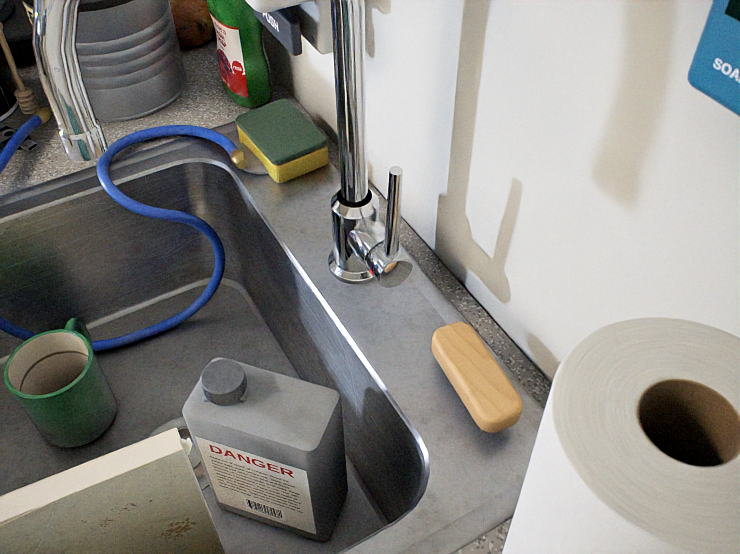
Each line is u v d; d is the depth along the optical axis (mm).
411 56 582
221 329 839
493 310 623
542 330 564
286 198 733
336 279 657
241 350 818
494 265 592
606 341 321
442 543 489
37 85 882
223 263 816
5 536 473
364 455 678
